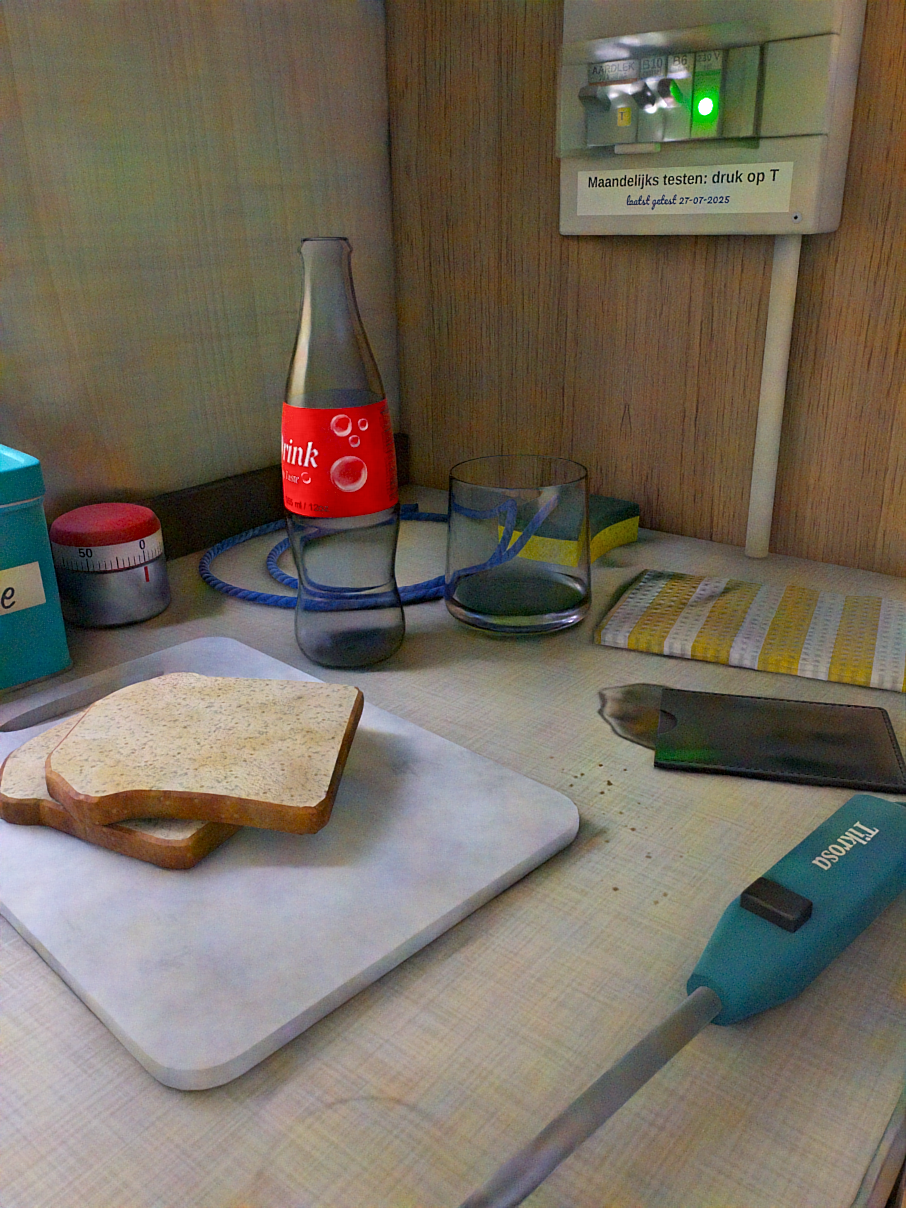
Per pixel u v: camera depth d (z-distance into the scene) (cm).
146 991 29.3
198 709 40.7
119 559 56.0
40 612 49.9
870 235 58.4
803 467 65.0
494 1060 27.7
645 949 31.7
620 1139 25.3
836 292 60.5
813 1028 28.6
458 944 32.1
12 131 55.2
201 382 68.8
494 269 75.1
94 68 58.1
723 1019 27.8
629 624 54.5
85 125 58.4
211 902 33.0
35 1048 28.4
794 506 66.2
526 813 37.6
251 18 65.7
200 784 35.4
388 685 49.8
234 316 69.8
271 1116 26.1
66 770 36.4
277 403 74.6
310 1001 28.8
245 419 72.5
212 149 65.5
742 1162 24.6
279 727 39.2
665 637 52.9
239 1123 25.9
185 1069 26.6
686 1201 23.7
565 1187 24.1
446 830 36.6
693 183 59.1
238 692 42.1
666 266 66.7
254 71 66.7
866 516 63.4
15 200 56.2
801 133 54.7
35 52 55.3
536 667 51.4
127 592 56.8
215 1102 26.5
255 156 68.3
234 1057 27.0
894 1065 27.3
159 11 60.5
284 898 33.1
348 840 36.1
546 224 71.3
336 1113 26.1
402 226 79.3
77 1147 25.3
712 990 27.8
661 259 66.7
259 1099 26.6
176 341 66.5
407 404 84.6
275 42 67.6
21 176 56.1
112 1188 24.3
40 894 33.6
